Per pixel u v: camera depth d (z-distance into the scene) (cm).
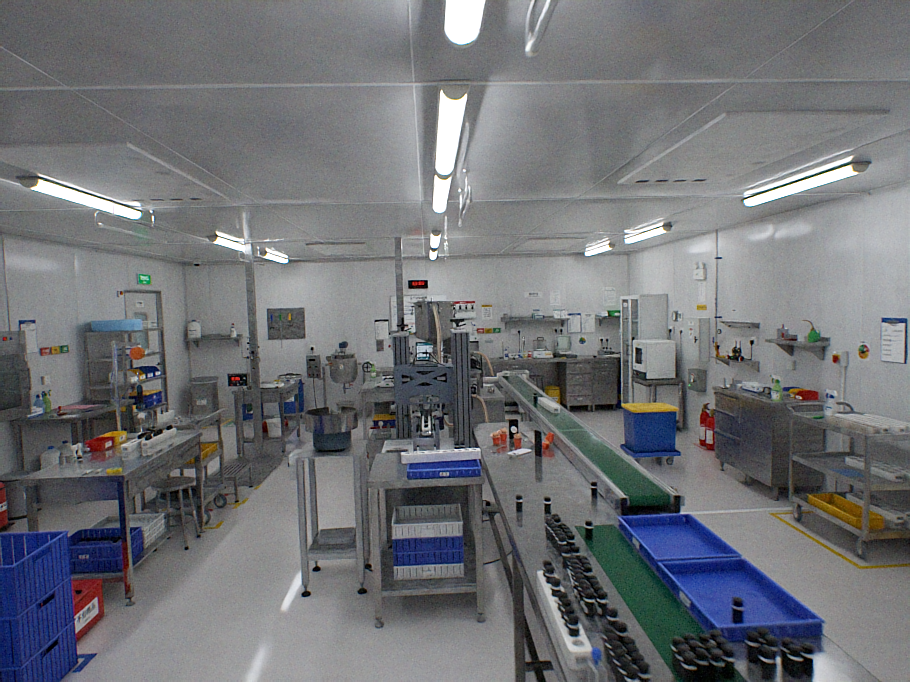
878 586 346.7
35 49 166.0
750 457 524.8
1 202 386.6
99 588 333.9
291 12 149.6
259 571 390.3
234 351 942.1
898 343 414.5
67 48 166.1
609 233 668.3
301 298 941.5
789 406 450.7
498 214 502.3
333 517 487.0
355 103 218.0
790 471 450.4
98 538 376.9
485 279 953.8
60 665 279.2
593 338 969.0
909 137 287.6
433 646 299.0
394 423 718.2
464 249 816.4
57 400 604.7
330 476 605.6
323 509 507.0
